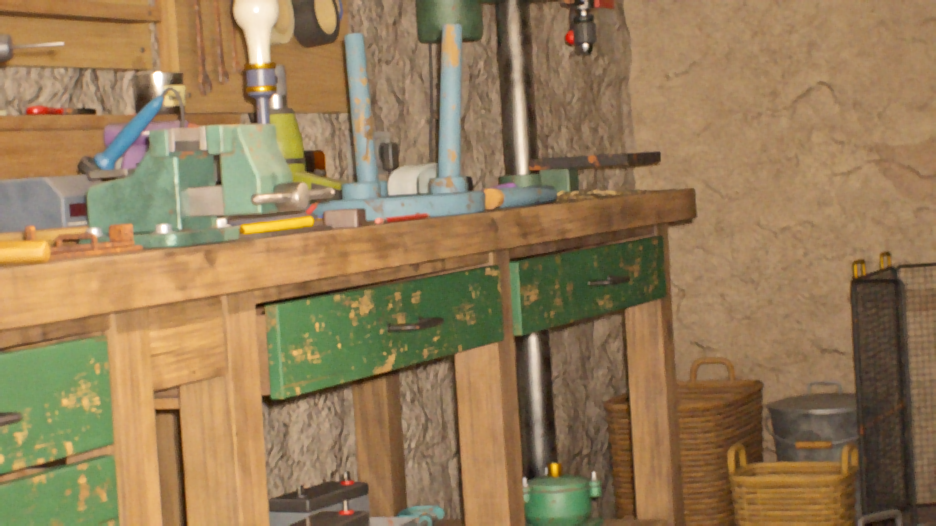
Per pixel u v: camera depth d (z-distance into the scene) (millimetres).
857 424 5574
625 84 6002
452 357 4785
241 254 2434
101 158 2810
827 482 5259
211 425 2520
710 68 5948
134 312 2318
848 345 5842
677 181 5995
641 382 4020
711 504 5470
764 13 5875
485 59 5032
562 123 5518
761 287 5923
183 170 2382
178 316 2412
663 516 4020
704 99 5959
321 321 2691
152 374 2356
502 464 3266
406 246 2844
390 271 2929
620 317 5830
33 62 3272
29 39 3265
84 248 2281
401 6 4627
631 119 6022
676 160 5990
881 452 5834
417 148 4671
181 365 2413
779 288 5907
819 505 5269
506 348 3289
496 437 3267
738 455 5565
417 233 2878
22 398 2097
